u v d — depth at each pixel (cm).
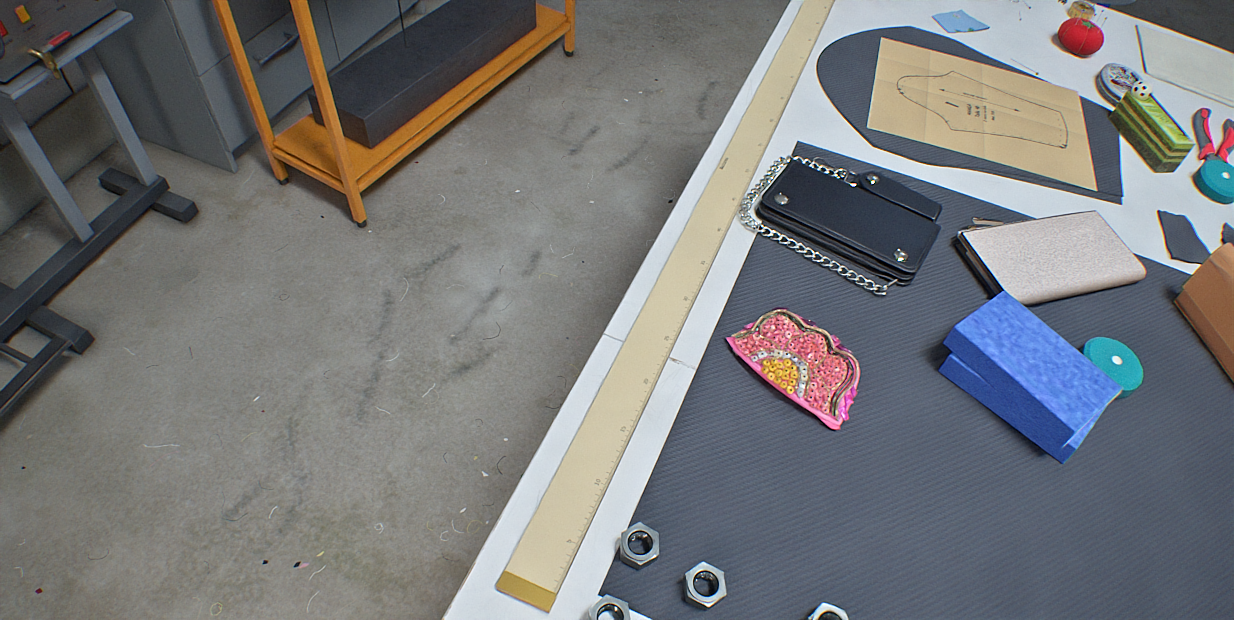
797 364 61.0
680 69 249.4
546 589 49.6
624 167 215.4
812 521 54.6
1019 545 54.2
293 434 154.1
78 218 168.1
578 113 230.3
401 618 132.2
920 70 94.6
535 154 216.5
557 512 53.2
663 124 229.5
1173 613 51.0
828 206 74.0
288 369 164.2
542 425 159.5
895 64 95.0
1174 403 63.5
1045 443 59.1
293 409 157.9
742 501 55.3
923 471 57.8
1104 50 103.9
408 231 193.5
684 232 72.2
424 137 198.9
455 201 201.8
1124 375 62.6
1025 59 99.6
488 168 211.2
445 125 204.8
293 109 222.5
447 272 185.4
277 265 183.2
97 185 197.7
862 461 58.1
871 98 89.8
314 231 191.4
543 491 54.9
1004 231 73.3
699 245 71.2
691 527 53.7
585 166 214.5
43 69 134.0
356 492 147.0
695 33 264.8
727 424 59.3
